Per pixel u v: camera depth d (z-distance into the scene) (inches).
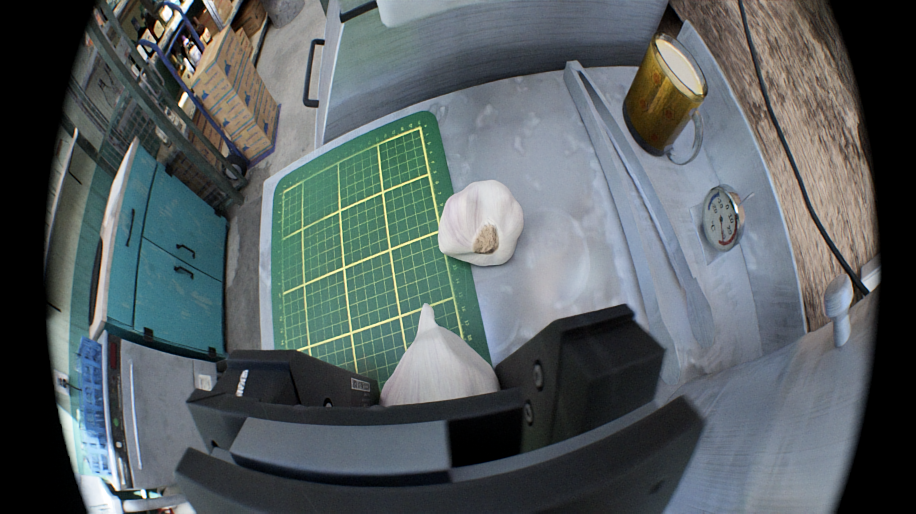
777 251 6.24
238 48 37.34
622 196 8.98
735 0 5.38
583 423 2.02
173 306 28.16
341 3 7.24
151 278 22.98
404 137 10.79
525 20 10.08
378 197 10.18
